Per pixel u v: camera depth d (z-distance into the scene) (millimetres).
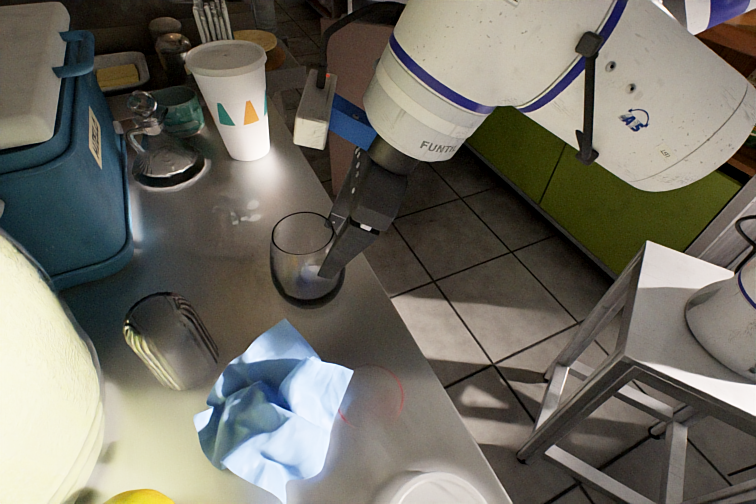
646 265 812
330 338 470
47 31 501
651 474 1135
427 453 386
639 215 1352
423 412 413
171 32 879
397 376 439
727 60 1356
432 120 288
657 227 1307
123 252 513
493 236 1784
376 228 351
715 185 1116
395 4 318
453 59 257
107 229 485
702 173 281
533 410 1252
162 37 814
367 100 314
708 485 1120
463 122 293
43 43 474
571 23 236
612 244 1486
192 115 727
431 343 1405
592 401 797
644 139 272
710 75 255
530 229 1822
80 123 480
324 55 312
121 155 655
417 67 269
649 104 256
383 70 294
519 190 1861
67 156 405
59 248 461
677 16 300
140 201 627
